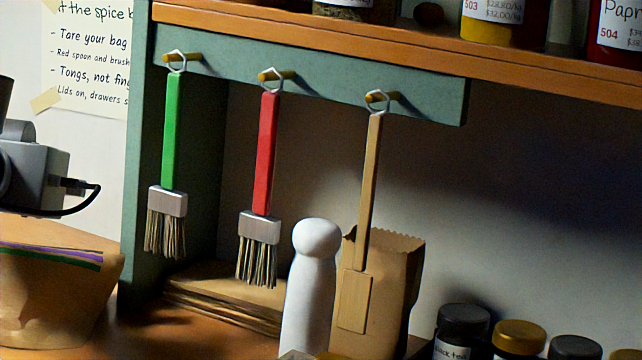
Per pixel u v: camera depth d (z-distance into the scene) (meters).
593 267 0.983
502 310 1.051
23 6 1.404
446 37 0.895
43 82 1.399
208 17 1.042
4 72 1.444
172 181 1.057
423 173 1.087
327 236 0.969
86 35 1.341
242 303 1.114
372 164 0.917
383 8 0.971
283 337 1.008
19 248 1.099
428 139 1.078
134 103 1.112
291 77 0.990
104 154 1.356
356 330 0.951
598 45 0.840
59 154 1.018
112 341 1.086
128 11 1.295
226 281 1.161
